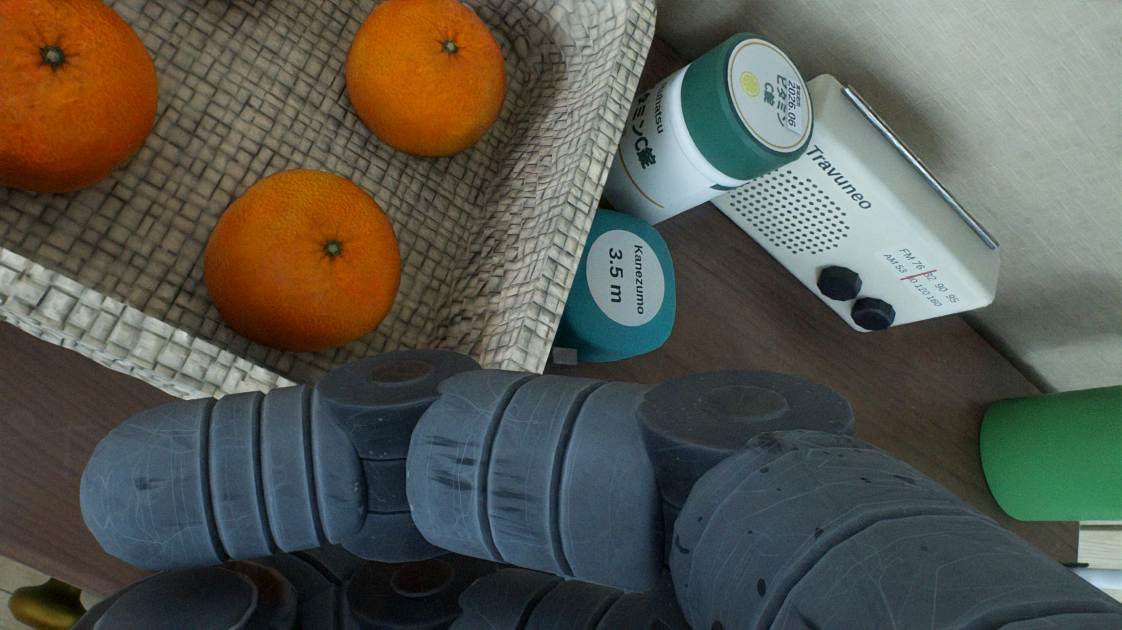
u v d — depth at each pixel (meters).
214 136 0.299
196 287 0.284
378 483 0.123
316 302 0.262
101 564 0.255
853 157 0.382
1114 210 0.462
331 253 0.268
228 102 0.305
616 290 0.348
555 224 0.291
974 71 0.421
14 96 0.226
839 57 0.443
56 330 0.199
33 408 0.254
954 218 0.418
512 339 0.273
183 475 0.117
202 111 0.299
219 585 0.129
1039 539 0.555
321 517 0.122
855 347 0.488
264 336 0.269
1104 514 0.492
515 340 0.271
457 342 0.304
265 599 0.130
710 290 0.430
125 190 0.278
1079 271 0.511
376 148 0.335
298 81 0.322
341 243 0.272
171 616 0.121
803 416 0.106
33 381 0.256
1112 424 0.476
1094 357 0.574
